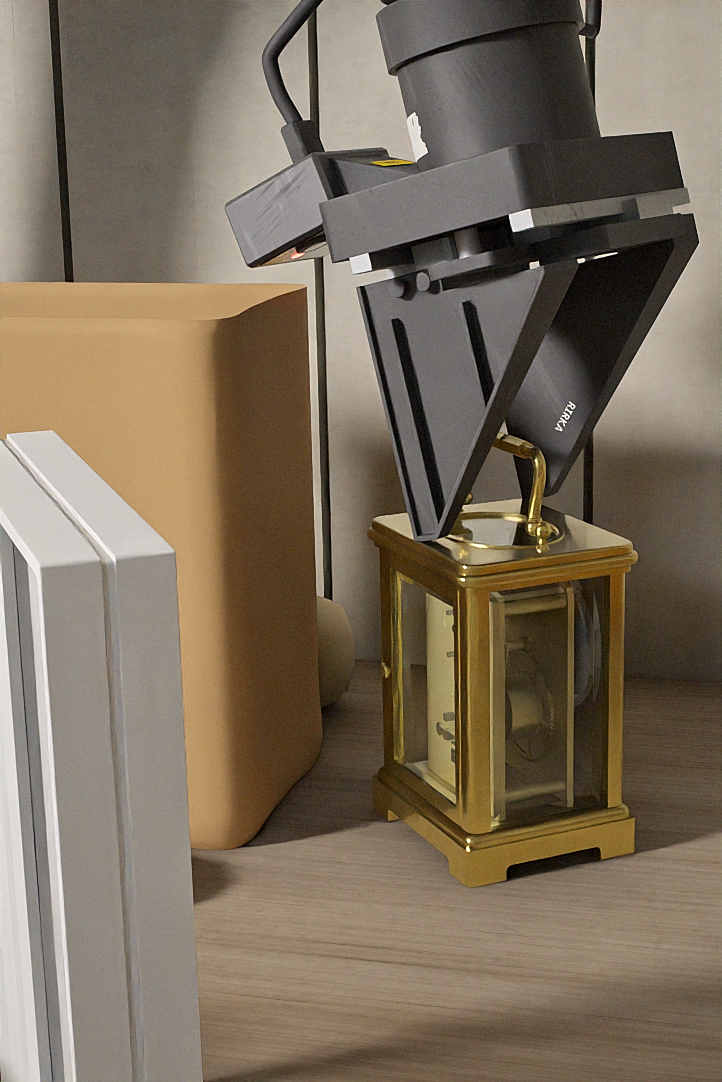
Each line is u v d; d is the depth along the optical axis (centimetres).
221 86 76.0
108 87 77.3
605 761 59.3
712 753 68.4
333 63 74.6
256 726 61.3
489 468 77.0
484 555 56.5
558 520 60.5
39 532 33.0
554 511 61.7
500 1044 48.6
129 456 58.4
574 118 55.5
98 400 58.2
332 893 57.6
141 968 33.1
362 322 76.9
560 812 59.3
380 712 73.5
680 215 58.2
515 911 56.1
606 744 59.1
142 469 58.3
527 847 58.3
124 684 31.8
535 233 55.4
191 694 59.7
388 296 57.2
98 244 79.1
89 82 77.5
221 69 75.9
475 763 57.2
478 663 56.4
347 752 69.4
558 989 51.4
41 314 67.9
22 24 77.6
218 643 59.1
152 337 57.1
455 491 56.6
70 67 77.5
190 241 78.0
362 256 55.5
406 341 57.2
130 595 31.5
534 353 54.9
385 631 61.8
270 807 62.9
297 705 66.0
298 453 64.5
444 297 56.1
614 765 59.2
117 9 76.4
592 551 56.9
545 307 53.6
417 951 53.8
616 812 59.5
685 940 54.0
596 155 55.3
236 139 76.4
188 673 59.5
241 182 76.8
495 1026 49.5
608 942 54.0
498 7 54.3
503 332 55.2
